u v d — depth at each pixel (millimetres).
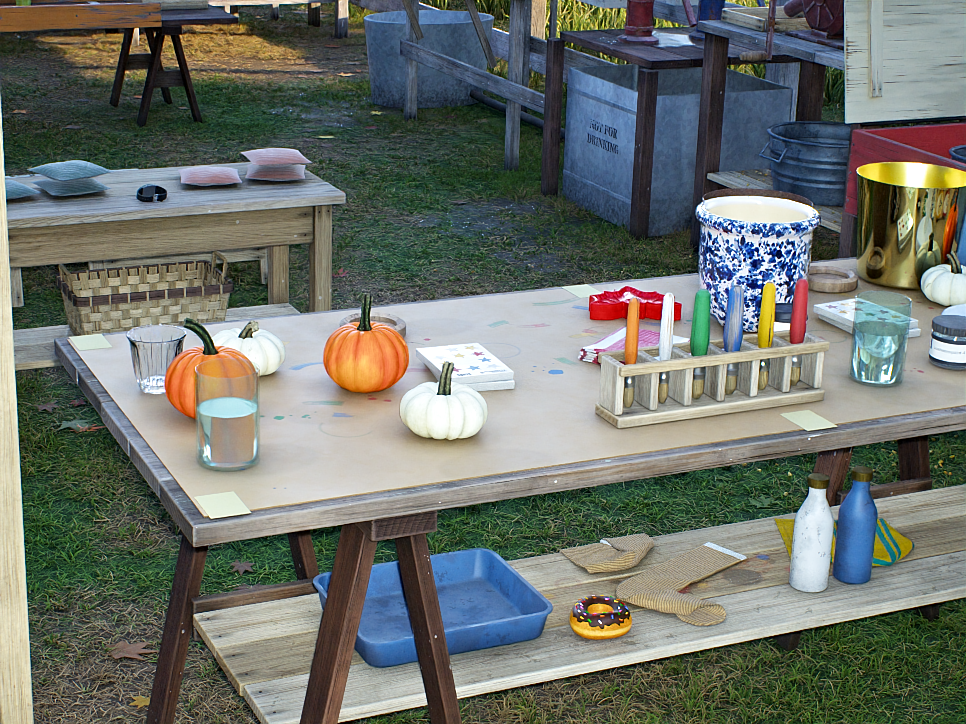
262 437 2415
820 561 2909
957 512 3261
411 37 8095
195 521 2154
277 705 2532
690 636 2769
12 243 4123
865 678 3365
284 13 11317
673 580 2935
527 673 2644
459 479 2300
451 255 6080
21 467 4187
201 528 2145
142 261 5526
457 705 2451
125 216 4184
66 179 4210
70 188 4250
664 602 2833
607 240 6249
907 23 5117
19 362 4262
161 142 7585
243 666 2635
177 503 2203
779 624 2821
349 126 8096
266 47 10077
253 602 2916
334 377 2570
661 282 3183
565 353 2792
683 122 6334
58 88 8715
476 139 7846
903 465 3516
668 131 6319
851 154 5093
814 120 6272
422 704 2580
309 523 2204
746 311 2879
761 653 3416
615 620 2734
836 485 3387
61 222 4125
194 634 2889
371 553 2320
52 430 4441
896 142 4924
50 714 3162
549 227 6429
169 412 2493
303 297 5556
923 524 3205
